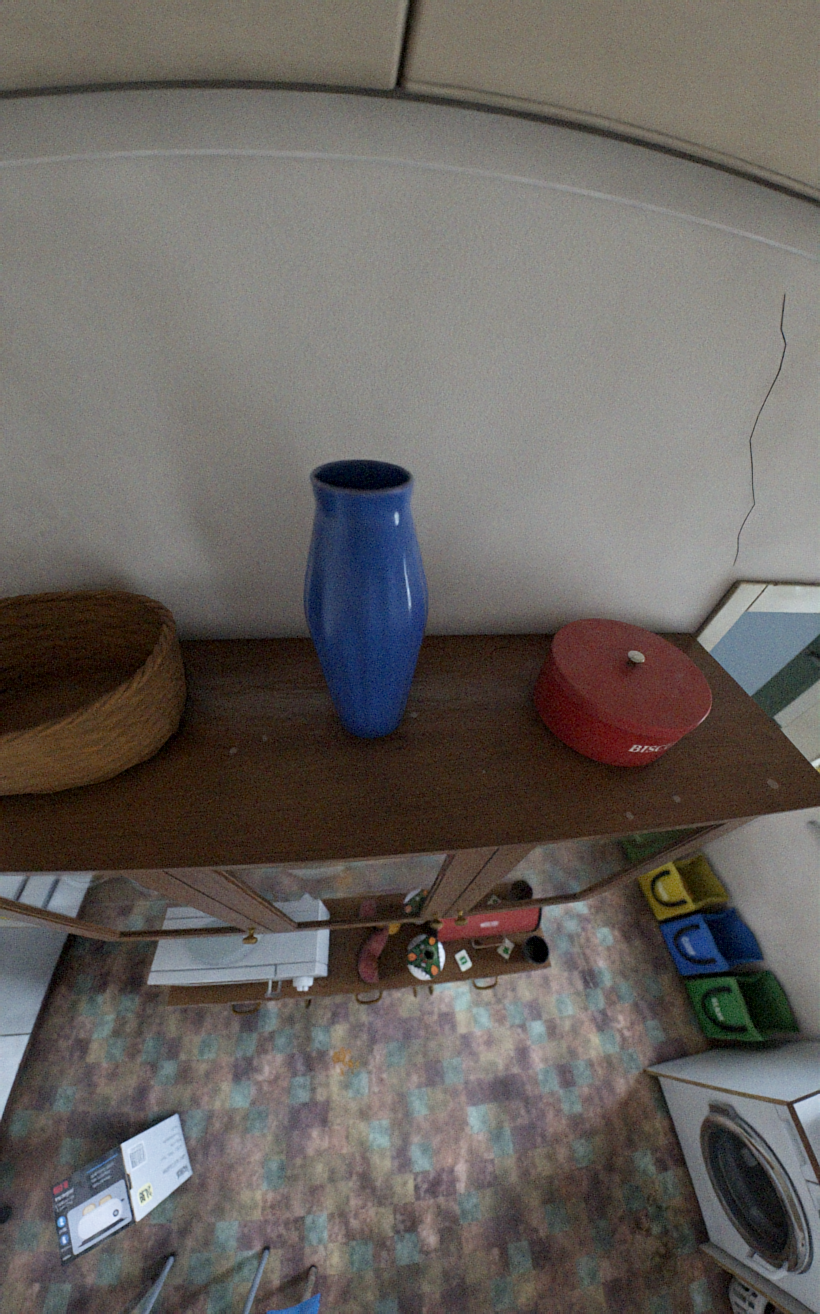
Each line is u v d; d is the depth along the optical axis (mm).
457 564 496
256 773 396
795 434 393
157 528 417
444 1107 1438
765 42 118
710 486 438
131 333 286
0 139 188
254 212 243
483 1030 1634
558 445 391
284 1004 1662
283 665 517
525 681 523
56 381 303
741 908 1718
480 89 191
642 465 414
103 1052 1469
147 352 298
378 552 258
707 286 292
